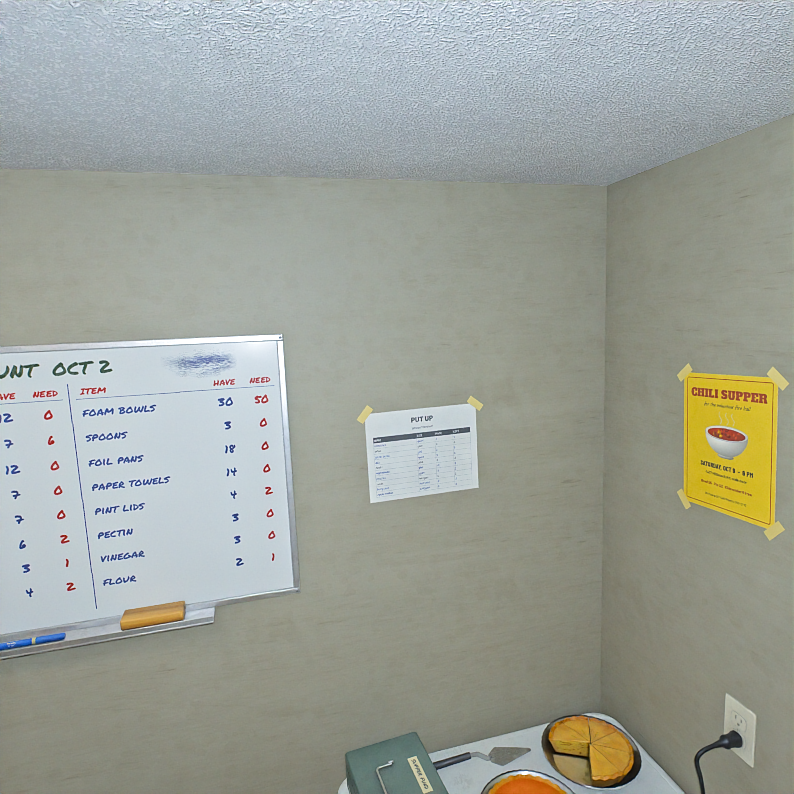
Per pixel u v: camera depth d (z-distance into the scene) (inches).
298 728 52.43
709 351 43.52
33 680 45.60
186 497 46.73
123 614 45.35
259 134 35.59
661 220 47.42
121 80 27.10
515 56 26.22
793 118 35.64
